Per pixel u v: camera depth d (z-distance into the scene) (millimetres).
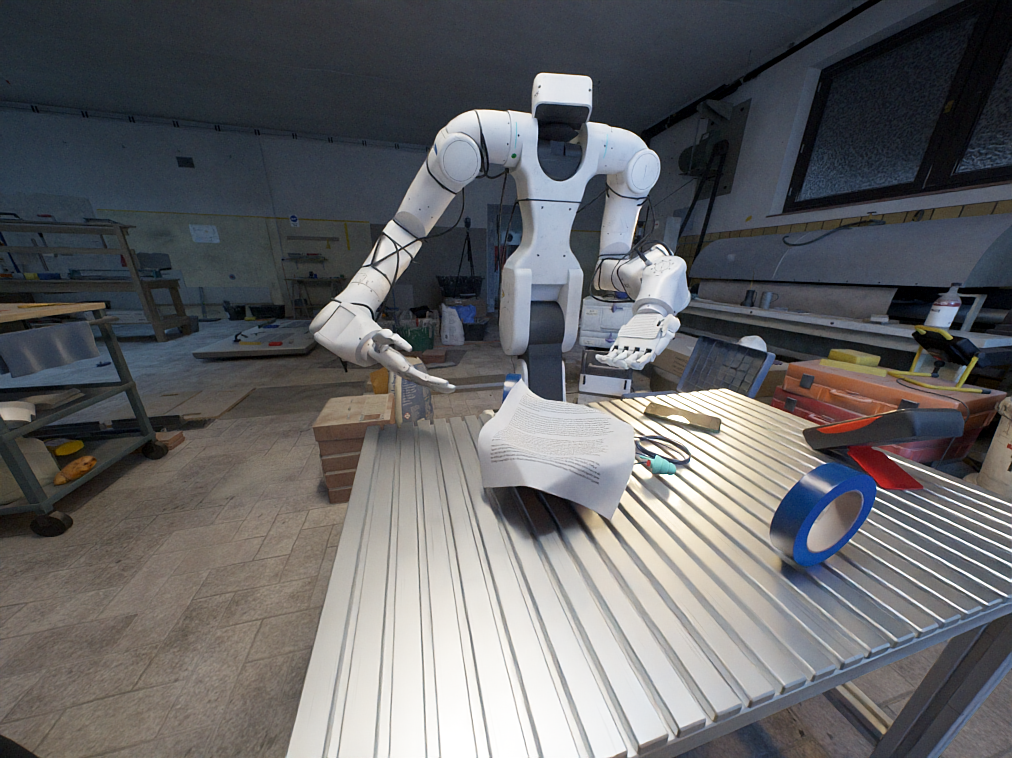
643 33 3315
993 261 1804
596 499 407
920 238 2015
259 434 2089
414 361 1854
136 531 1330
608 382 2117
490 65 3858
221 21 3233
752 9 3004
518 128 709
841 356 1736
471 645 292
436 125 5514
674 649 287
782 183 3641
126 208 5658
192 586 1107
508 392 592
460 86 4314
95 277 4241
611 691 260
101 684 852
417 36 3390
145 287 4221
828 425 571
